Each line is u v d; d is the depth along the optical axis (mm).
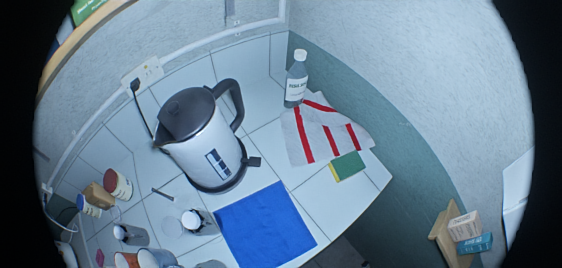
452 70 161
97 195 225
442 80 195
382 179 434
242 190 403
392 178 451
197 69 410
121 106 290
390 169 445
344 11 297
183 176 405
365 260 929
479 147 149
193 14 278
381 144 439
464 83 147
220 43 404
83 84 143
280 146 472
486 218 115
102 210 279
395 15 204
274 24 455
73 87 113
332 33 374
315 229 363
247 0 332
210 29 347
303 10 392
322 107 532
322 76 509
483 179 141
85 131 210
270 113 528
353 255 966
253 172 429
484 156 137
